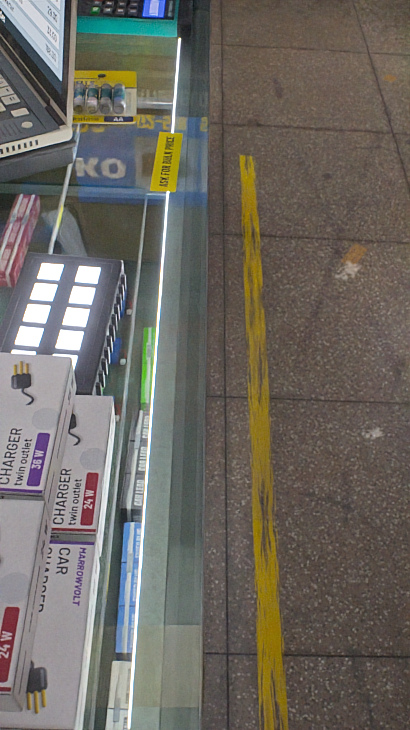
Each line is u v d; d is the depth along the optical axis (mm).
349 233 2125
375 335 1858
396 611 1380
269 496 1532
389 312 1916
